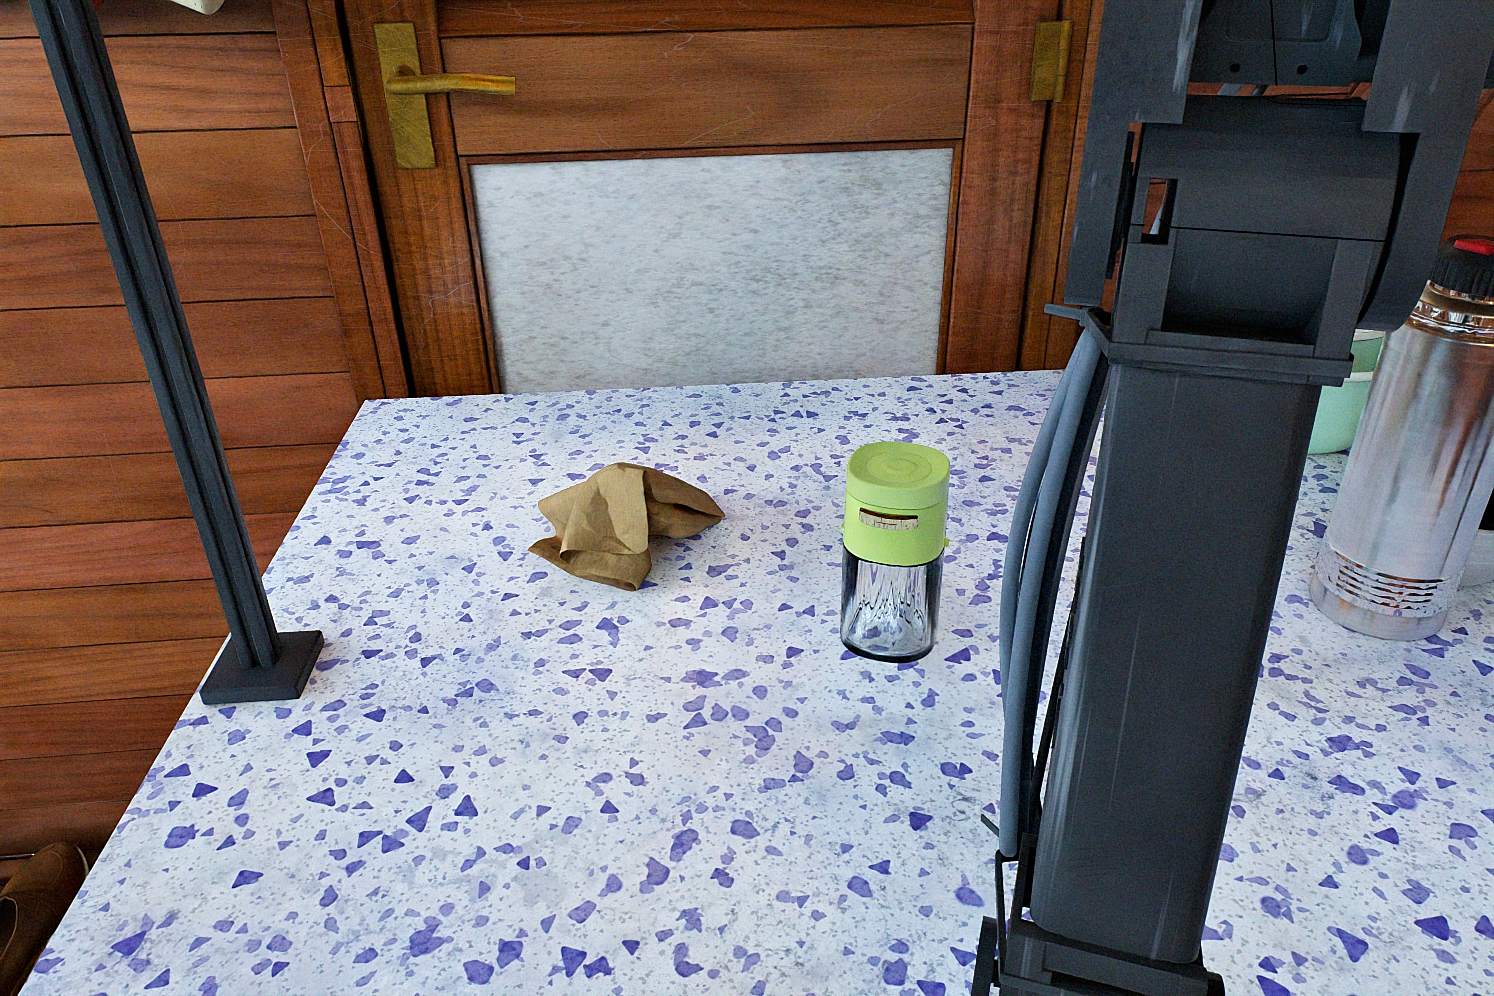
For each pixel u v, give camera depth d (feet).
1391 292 0.870
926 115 3.700
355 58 3.443
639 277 3.920
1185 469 0.951
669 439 3.244
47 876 4.555
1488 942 1.666
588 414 3.409
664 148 3.679
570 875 1.804
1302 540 2.692
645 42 3.501
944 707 2.161
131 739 4.686
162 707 4.617
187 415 1.952
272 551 4.292
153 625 4.411
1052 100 3.704
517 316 3.949
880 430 3.277
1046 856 1.105
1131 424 0.955
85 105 1.698
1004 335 4.134
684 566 2.629
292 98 3.448
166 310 1.857
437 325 3.903
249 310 3.804
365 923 1.726
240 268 3.730
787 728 2.113
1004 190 3.854
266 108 3.485
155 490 4.114
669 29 3.493
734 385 3.594
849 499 2.158
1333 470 3.011
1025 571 1.237
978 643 2.343
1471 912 1.714
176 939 1.705
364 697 2.214
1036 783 1.358
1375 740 2.060
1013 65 3.644
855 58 3.586
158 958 1.675
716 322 4.033
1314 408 0.916
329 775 2.019
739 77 3.581
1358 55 0.883
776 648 2.338
